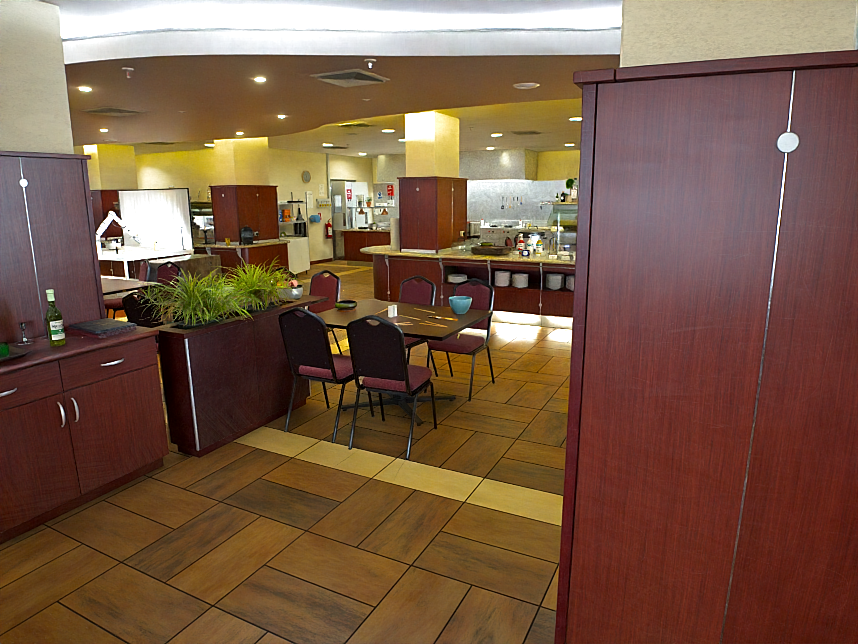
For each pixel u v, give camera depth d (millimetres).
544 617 2197
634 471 1363
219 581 2409
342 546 2667
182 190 9181
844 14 1018
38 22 2984
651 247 1245
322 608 2253
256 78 4233
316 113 6094
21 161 2933
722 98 1125
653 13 1166
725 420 1244
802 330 1141
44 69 3044
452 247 8056
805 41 1056
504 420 4185
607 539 1430
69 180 3178
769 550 1253
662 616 1402
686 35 1147
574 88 4737
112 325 3182
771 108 1089
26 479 2668
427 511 2970
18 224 2953
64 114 3173
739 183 1142
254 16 3390
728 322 1203
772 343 1171
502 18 3482
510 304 7255
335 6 3238
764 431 1211
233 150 9009
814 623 1237
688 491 1312
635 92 1196
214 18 3407
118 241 9390
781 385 1179
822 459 1169
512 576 2446
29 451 2672
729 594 1315
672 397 1288
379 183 16049
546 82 4494
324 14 3380
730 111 1123
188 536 2736
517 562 2542
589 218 1286
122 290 5649
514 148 12968
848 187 1057
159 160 13134
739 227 1158
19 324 2907
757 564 1271
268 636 2100
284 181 12846
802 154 1081
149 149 12169
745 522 1266
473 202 14874
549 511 2960
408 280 5206
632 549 1404
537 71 4097
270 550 2633
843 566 1188
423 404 4519
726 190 1155
